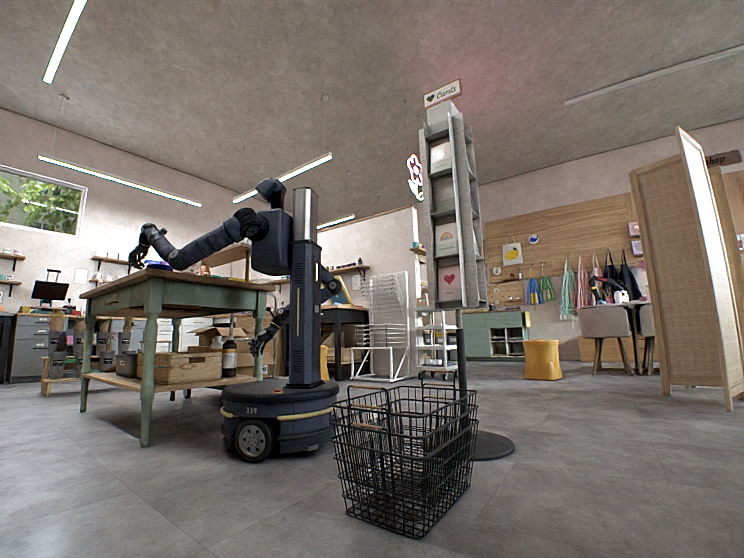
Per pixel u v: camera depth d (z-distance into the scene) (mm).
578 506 836
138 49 3284
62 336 2910
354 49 3472
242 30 3173
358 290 4544
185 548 697
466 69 3767
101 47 3202
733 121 4445
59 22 2848
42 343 3591
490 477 1061
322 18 3089
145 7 2828
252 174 6154
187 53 3399
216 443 1480
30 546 653
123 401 2495
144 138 4857
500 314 5841
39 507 828
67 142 4489
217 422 1873
